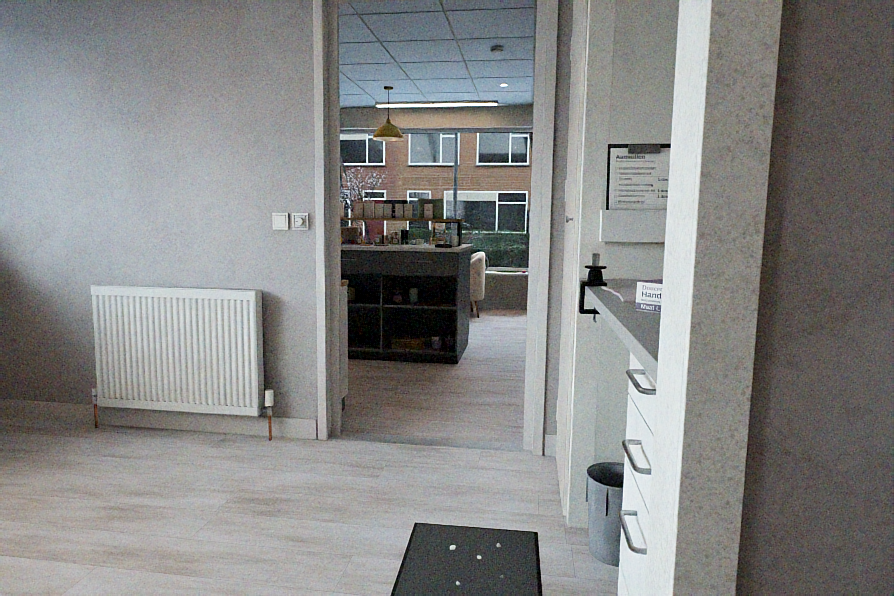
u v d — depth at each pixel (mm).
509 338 5572
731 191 588
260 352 2844
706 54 579
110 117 2883
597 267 1709
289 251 2824
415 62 5355
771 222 599
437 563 1850
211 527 2058
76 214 2972
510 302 7490
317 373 2876
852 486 617
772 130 589
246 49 2740
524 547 1949
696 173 600
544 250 2628
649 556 761
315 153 2735
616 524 1829
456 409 3409
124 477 2448
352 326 5015
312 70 2705
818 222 592
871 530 619
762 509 634
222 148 2815
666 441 690
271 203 2810
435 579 1766
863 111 575
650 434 973
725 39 573
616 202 1914
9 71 2936
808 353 608
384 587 1732
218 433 2971
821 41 573
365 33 4554
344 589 1720
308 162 2759
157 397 2917
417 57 5190
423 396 3658
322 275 2799
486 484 2429
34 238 3024
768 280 606
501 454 2749
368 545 1957
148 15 2793
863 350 600
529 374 2769
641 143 1907
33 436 2895
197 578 1763
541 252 2631
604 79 1901
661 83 1877
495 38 4630
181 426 3010
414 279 4886
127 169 2901
